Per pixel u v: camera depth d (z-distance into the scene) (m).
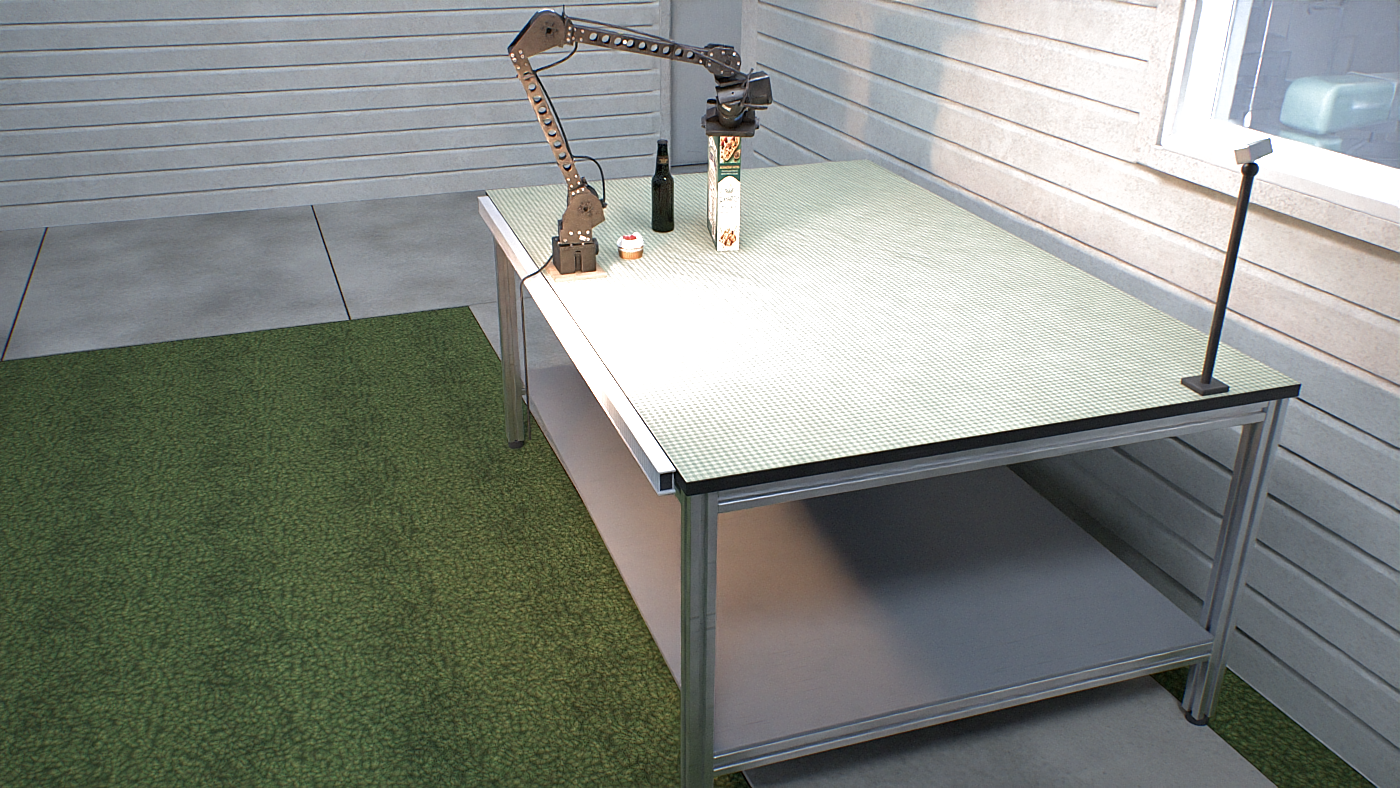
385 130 6.144
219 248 5.511
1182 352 2.395
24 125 5.572
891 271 2.831
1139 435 2.197
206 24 5.672
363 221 5.912
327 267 5.286
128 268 5.250
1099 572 2.709
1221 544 2.441
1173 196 2.720
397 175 6.262
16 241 5.574
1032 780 2.447
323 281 5.121
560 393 3.555
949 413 2.137
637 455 2.058
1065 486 3.246
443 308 4.852
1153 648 2.459
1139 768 2.482
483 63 6.188
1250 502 2.365
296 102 5.944
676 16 6.562
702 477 1.918
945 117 3.534
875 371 2.302
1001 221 3.348
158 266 5.278
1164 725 2.602
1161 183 2.750
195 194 5.952
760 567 2.717
